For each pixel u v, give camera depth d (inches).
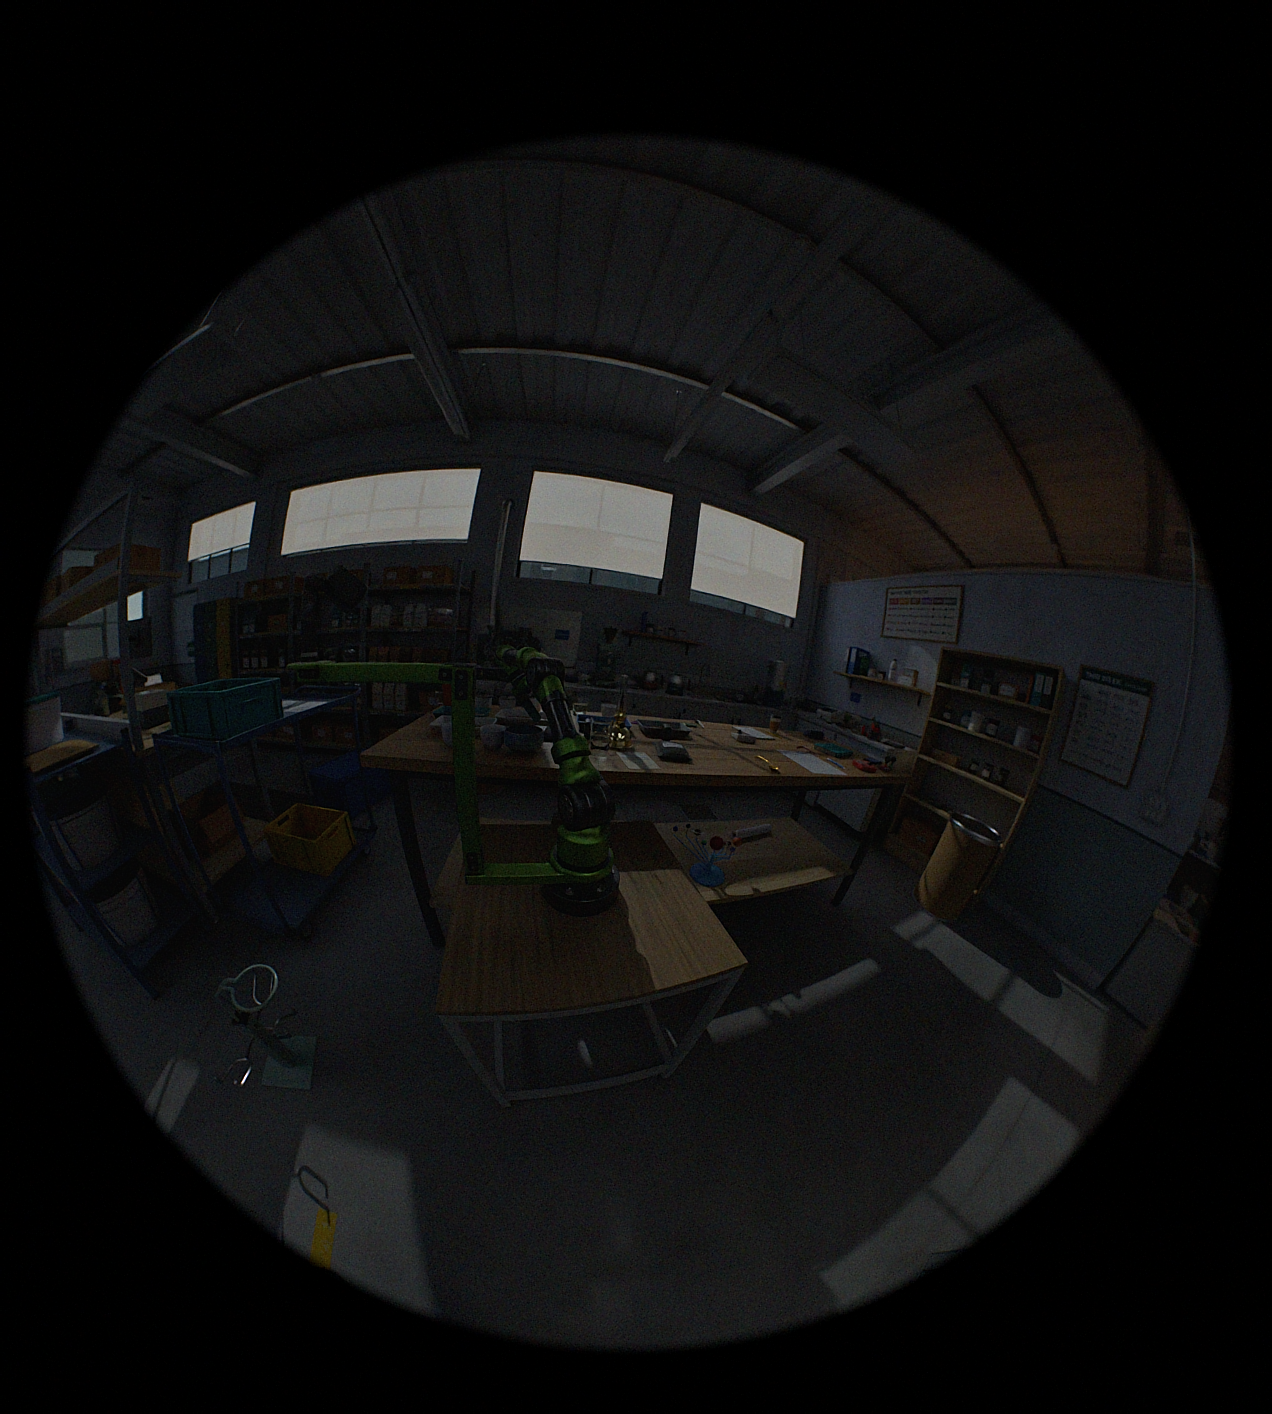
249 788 60.34
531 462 95.05
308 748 99.34
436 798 87.65
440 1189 9.20
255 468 53.68
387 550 93.35
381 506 87.98
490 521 100.29
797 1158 14.74
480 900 21.78
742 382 57.92
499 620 113.70
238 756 75.05
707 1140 18.93
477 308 30.68
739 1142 18.22
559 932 20.42
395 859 58.35
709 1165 15.82
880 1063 24.25
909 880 69.19
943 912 51.09
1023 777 47.86
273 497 64.63
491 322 36.94
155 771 15.57
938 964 39.23
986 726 60.83
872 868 76.25
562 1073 26.81
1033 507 41.74
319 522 80.93
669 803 109.01
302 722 94.22
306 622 12.25
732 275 22.16
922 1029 27.15
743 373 54.26
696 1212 10.45
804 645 144.34
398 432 75.31
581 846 21.68
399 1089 18.39
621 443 98.68
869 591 106.38
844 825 99.87
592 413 83.97
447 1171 11.42
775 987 41.72
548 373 61.99
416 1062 22.62
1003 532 64.83
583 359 56.21
